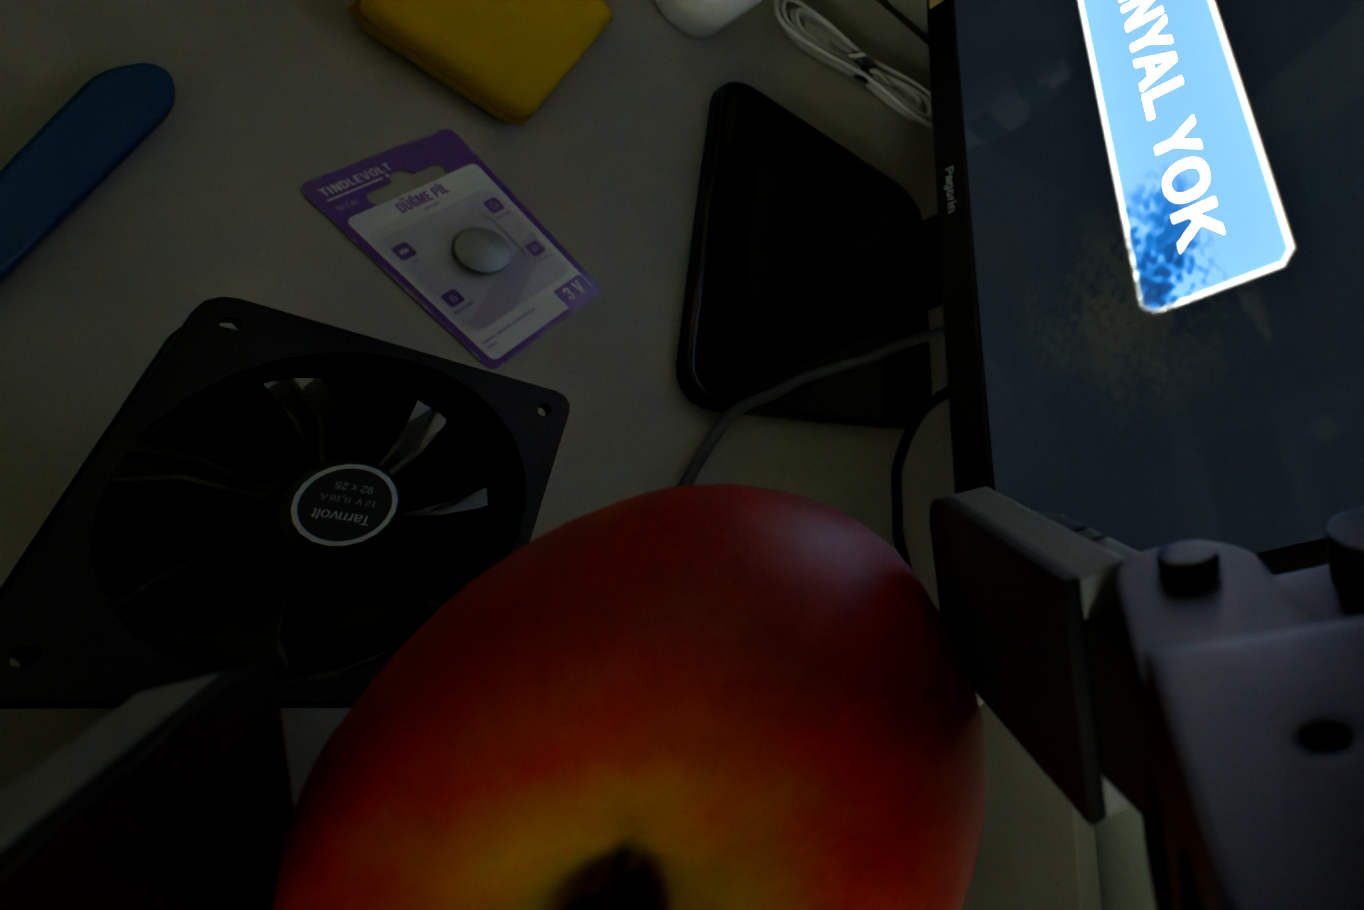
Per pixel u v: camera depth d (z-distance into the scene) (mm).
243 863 54
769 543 72
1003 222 370
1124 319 311
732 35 459
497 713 54
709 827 55
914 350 482
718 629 62
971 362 347
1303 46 314
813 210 449
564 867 54
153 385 163
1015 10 424
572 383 303
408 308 262
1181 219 314
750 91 439
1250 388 275
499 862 52
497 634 59
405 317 260
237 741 56
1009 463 319
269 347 183
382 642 189
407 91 287
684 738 56
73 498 147
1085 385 312
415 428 230
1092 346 317
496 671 56
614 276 336
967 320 357
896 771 63
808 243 435
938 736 69
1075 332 324
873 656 69
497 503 218
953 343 357
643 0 408
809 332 411
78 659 141
